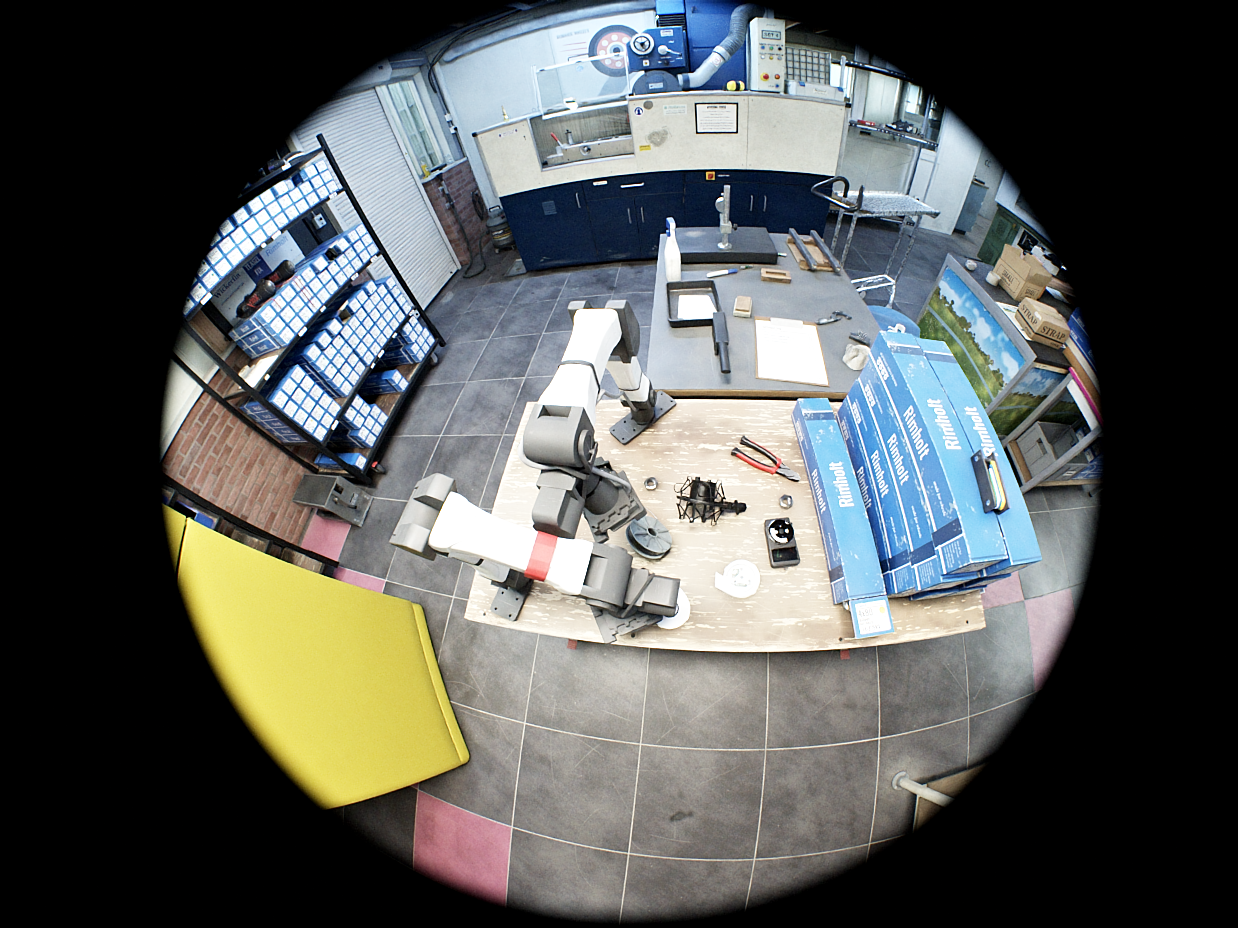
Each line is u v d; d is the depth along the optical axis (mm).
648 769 1018
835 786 858
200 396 1060
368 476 1982
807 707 1060
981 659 961
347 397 1661
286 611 714
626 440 873
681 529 739
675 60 1516
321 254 1323
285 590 751
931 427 457
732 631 609
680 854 801
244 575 618
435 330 2370
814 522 702
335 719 650
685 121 1792
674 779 985
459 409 2182
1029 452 1188
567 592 378
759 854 754
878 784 814
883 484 599
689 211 2442
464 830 879
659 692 1182
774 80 1507
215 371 1131
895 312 1249
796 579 643
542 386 2179
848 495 647
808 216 2296
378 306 1802
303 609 786
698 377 963
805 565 655
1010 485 377
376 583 1559
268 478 1558
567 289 2838
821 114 1551
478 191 3527
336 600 955
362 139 1790
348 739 643
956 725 845
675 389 951
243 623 539
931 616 541
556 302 2740
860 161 2742
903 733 905
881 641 542
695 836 841
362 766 615
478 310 2891
